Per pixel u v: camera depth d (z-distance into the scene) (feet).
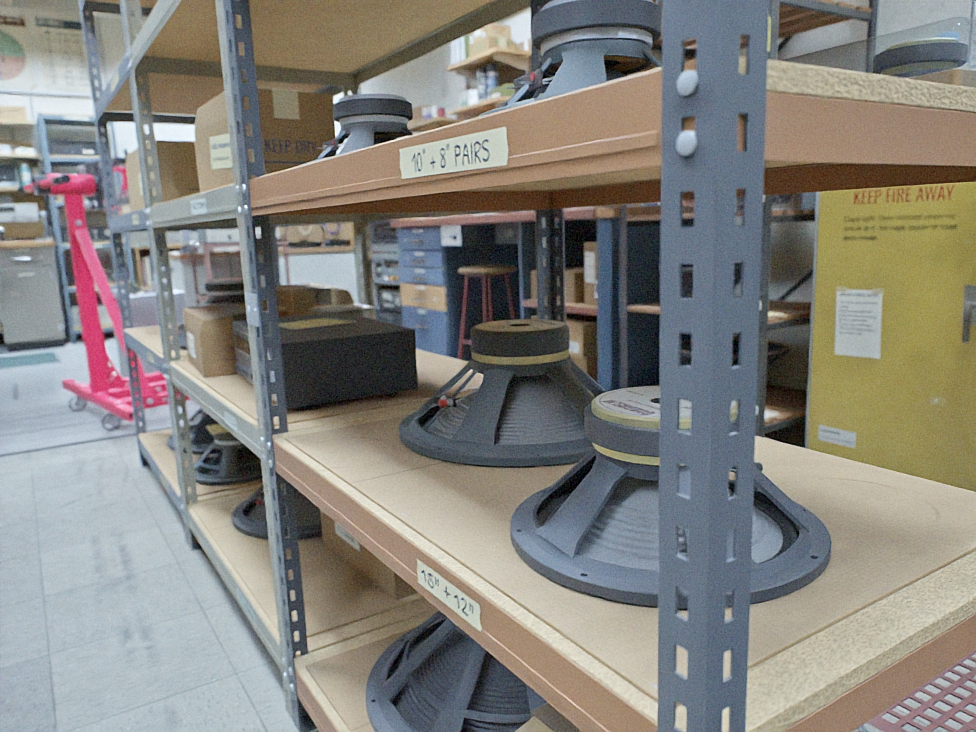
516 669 2.032
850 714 1.752
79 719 4.348
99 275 11.097
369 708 3.630
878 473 2.987
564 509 2.317
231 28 3.467
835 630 1.894
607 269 10.094
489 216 11.829
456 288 13.754
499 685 3.488
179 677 4.728
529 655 1.964
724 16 1.198
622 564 2.178
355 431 3.903
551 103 1.586
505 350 3.514
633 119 1.390
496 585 2.171
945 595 2.047
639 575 2.063
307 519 5.969
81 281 11.186
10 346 19.245
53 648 5.120
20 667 4.904
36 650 5.103
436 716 3.479
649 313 10.195
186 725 4.260
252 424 4.202
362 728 3.561
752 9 1.230
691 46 9.897
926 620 1.925
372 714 3.584
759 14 1.241
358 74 6.867
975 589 2.073
